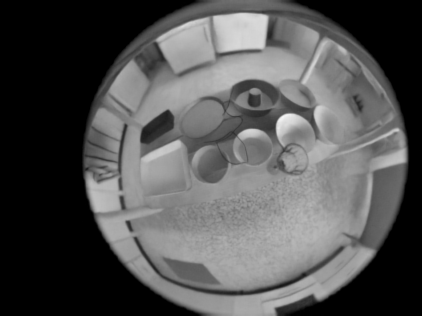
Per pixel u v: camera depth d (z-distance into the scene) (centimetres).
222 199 58.2
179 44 38.8
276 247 49.7
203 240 50.7
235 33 58.2
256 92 37.6
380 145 45.2
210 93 77.0
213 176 37.8
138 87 67.3
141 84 71.7
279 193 59.0
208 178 37.6
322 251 44.0
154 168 37.7
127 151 65.3
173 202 34.8
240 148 38.0
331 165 62.7
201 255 46.7
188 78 86.0
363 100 55.5
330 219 52.4
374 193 24.9
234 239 51.8
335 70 76.8
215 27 40.4
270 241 51.2
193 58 68.4
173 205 34.5
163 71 104.3
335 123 36.3
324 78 93.9
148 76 113.5
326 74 100.1
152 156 36.7
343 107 79.8
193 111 44.4
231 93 36.8
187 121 43.1
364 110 62.2
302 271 38.8
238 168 38.5
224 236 52.2
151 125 39.6
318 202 56.7
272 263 45.4
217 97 46.6
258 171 38.3
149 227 48.2
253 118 43.4
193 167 34.4
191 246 48.5
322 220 52.9
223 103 42.4
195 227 53.0
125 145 67.3
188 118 43.5
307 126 35.1
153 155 36.4
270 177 37.8
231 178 37.7
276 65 91.6
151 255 36.0
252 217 55.7
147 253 35.2
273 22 76.6
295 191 59.1
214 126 42.2
